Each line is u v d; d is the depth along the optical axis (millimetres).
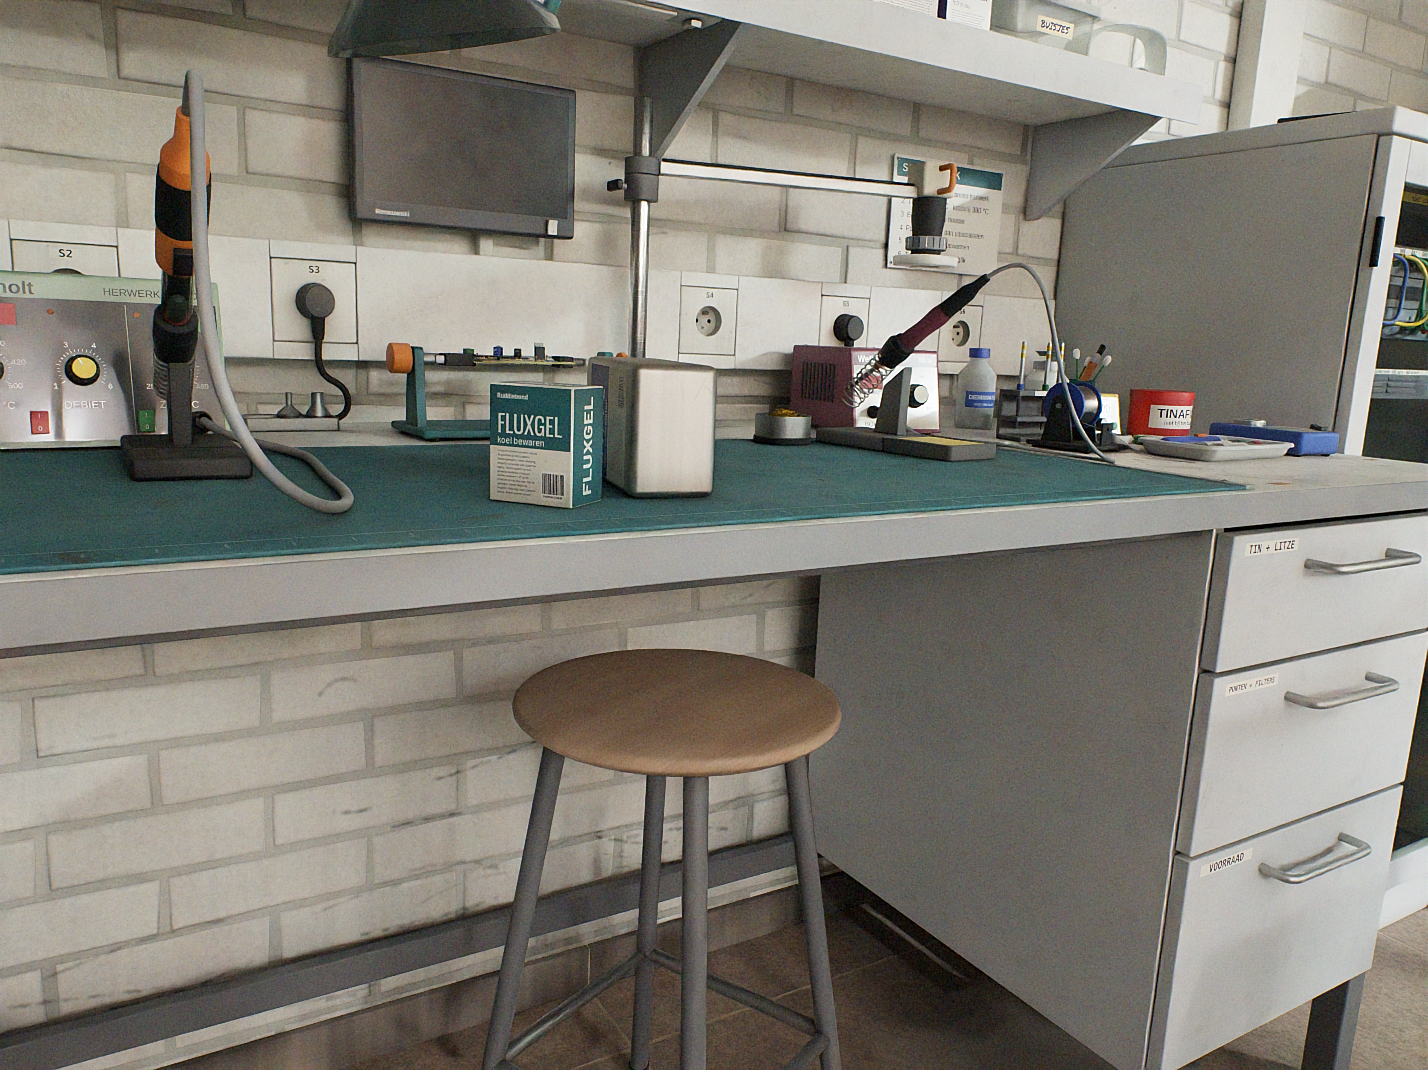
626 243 1317
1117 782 1074
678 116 1213
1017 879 1199
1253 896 1085
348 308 1118
